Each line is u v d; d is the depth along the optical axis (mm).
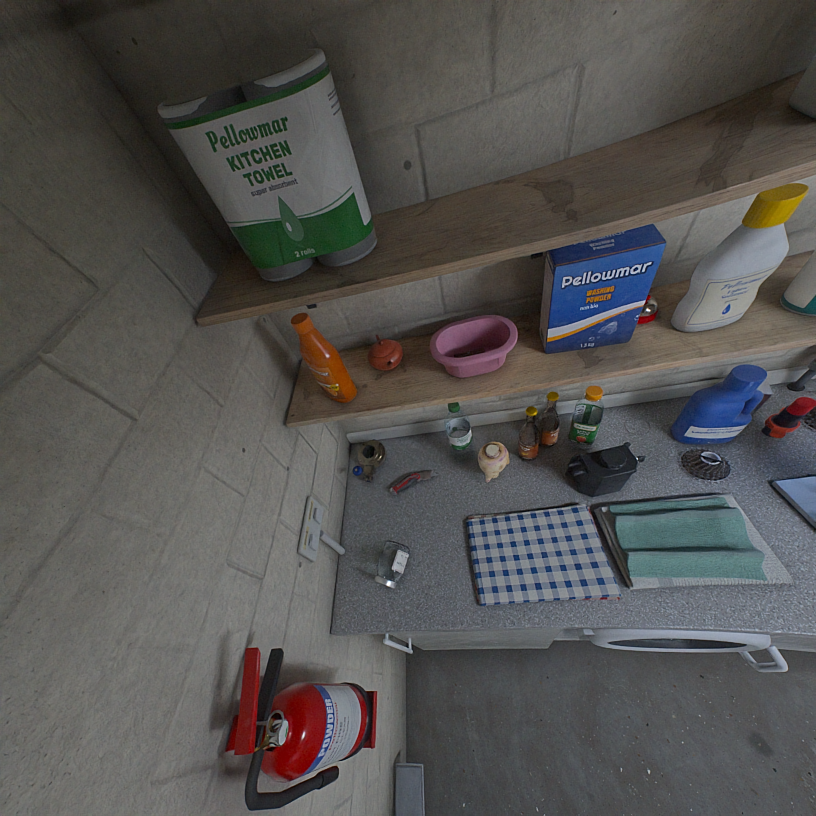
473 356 738
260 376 809
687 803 1272
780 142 499
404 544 1050
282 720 522
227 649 603
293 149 482
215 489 622
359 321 907
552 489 1046
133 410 498
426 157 635
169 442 545
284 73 434
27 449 386
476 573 944
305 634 841
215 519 613
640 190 523
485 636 1222
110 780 432
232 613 623
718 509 874
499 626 874
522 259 781
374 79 563
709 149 536
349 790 965
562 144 627
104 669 429
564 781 1340
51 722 386
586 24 532
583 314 705
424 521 1078
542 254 769
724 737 1331
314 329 725
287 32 532
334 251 586
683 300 716
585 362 755
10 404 380
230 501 654
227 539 634
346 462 1261
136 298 532
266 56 549
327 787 862
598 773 1335
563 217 533
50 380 414
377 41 536
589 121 606
